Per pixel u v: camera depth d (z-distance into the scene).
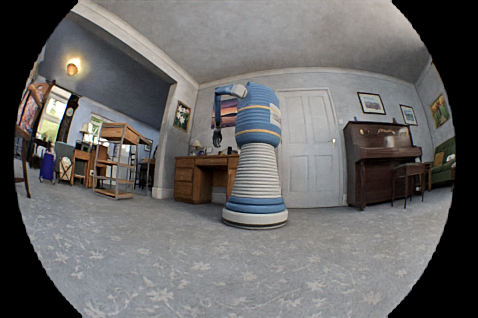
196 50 2.151
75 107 2.183
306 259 0.491
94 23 0.572
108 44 1.364
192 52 2.194
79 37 0.684
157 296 0.219
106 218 0.690
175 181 2.352
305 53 1.993
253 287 0.333
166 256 0.485
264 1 1.094
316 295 0.230
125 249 0.422
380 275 0.160
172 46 1.967
